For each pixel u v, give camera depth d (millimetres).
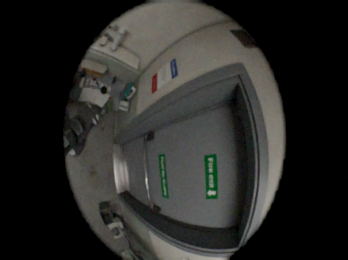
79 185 531
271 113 172
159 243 519
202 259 248
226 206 425
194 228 509
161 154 835
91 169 860
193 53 462
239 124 441
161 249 497
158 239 530
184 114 647
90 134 939
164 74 615
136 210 822
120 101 850
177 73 532
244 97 273
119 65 656
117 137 1196
